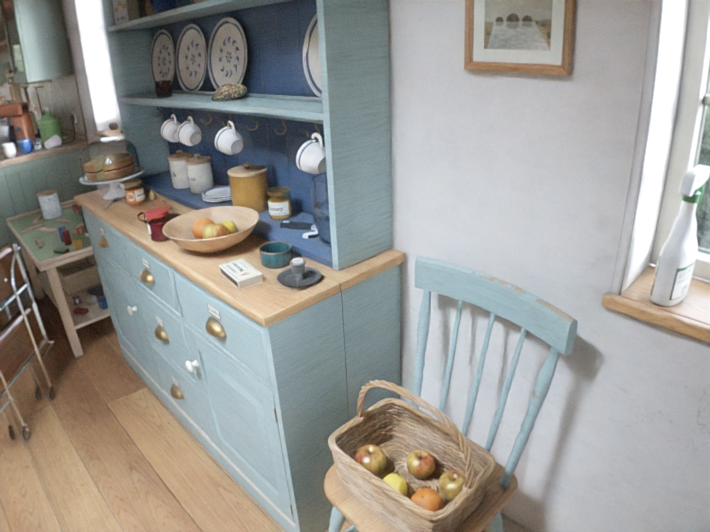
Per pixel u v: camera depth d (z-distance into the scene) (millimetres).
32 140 3275
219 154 1968
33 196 3193
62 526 1555
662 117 879
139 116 2171
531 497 1341
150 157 2265
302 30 1386
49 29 2940
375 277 1362
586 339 1068
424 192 1278
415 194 1303
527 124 1008
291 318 1187
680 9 820
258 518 1610
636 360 991
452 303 1333
